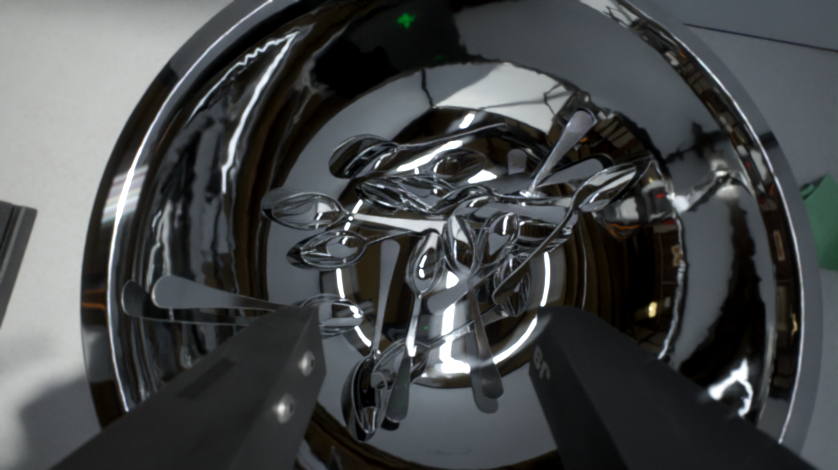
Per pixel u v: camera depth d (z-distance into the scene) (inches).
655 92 9.14
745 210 8.36
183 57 7.13
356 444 9.02
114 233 6.46
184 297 7.02
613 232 10.95
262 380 2.87
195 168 7.88
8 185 10.70
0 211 9.59
